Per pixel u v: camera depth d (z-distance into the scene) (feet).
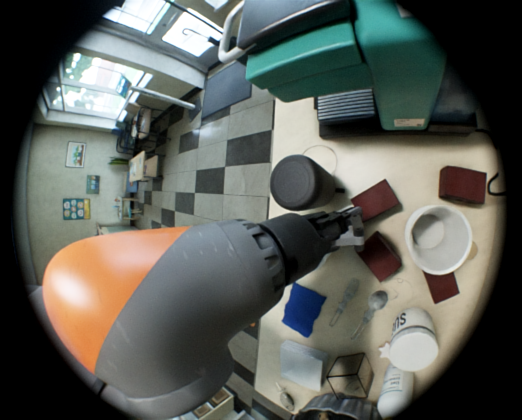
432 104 0.526
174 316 0.300
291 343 1.429
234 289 0.394
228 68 6.483
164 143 10.333
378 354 0.980
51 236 9.476
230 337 0.404
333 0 0.300
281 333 1.541
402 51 0.330
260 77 0.605
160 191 10.534
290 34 0.459
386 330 0.974
